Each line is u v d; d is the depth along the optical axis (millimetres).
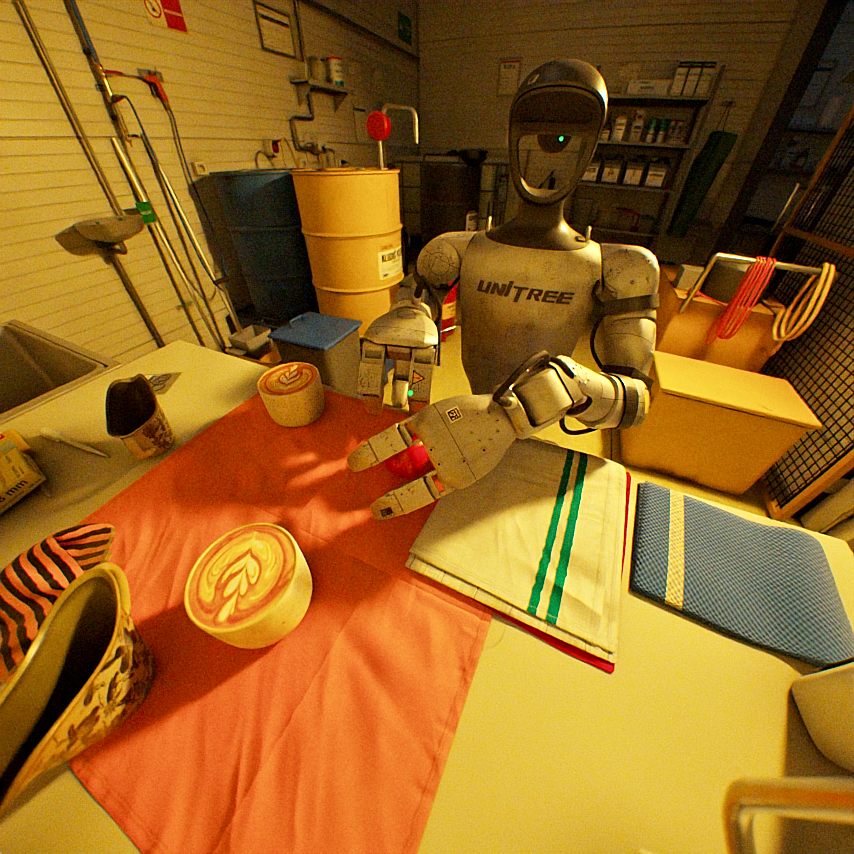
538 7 2747
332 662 243
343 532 333
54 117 1212
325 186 1448
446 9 3003
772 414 1148
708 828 172
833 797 80
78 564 285
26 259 1264
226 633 202
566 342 479
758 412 1165
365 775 193
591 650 248
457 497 363
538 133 353
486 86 3265
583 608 272
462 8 2954
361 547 320
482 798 186
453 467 289
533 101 322
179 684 226
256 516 345
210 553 244
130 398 412
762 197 2876
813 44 1920
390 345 372
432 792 188
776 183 2777
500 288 454
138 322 1738
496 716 219
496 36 2987
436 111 3585
